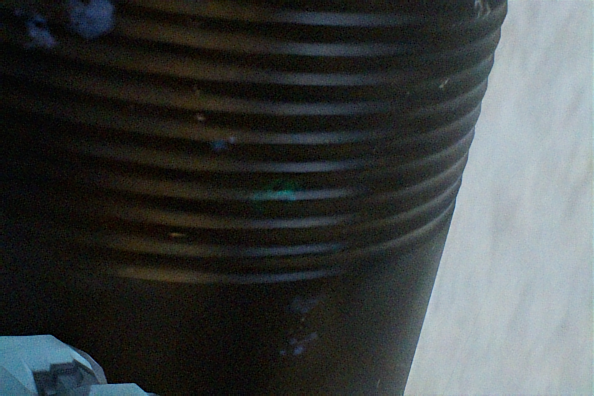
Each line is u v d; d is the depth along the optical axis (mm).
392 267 200
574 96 365
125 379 187
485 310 377
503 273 375
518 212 372
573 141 366
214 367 190
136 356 186
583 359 371
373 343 205
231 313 187
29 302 182
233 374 191
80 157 175
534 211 371
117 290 182
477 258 376
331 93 178
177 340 186
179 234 180
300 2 171
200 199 178
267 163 179
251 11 170
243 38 171
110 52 170
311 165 182
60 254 180
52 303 182
